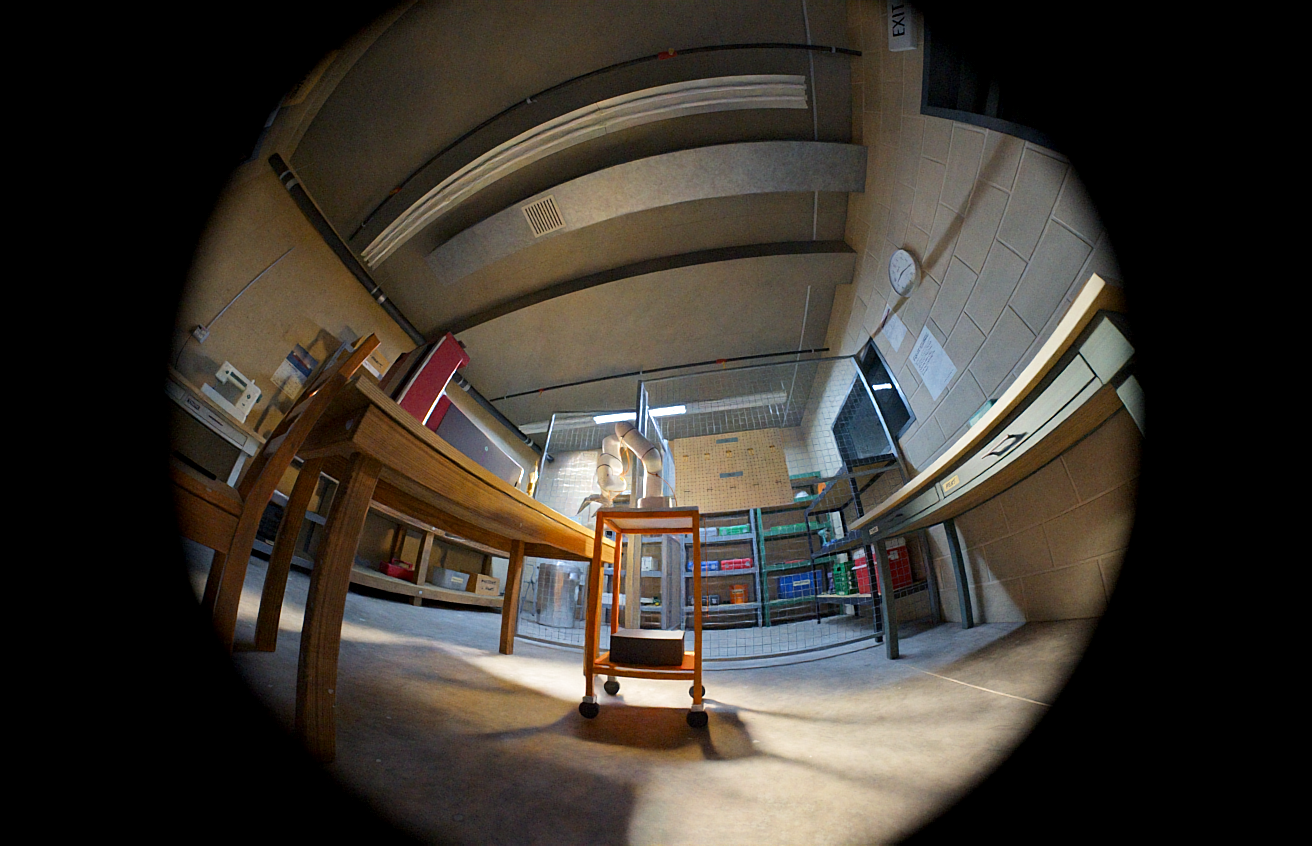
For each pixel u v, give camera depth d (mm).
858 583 1570
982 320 722
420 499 995
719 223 1875
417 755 205
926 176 721
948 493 576
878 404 1822
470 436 913
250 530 143
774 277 1993
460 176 1254
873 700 476
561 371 3329
